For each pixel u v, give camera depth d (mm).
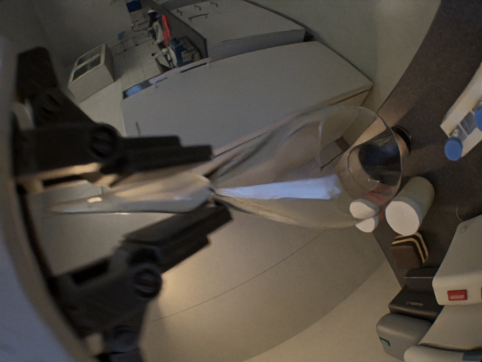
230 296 982
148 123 751
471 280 60
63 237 1076
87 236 1104
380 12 593
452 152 102
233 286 1011
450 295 86
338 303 925
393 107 243
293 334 852
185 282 1015
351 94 888
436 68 133
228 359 776
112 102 1715
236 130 726
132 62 2067
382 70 837
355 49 926
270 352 770
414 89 188
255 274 1044
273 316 918
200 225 63
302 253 1094
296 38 1130
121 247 54
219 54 1002
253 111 770
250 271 1052
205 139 709
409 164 254
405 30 534
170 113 772
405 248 264
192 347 811
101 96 1783
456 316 58
